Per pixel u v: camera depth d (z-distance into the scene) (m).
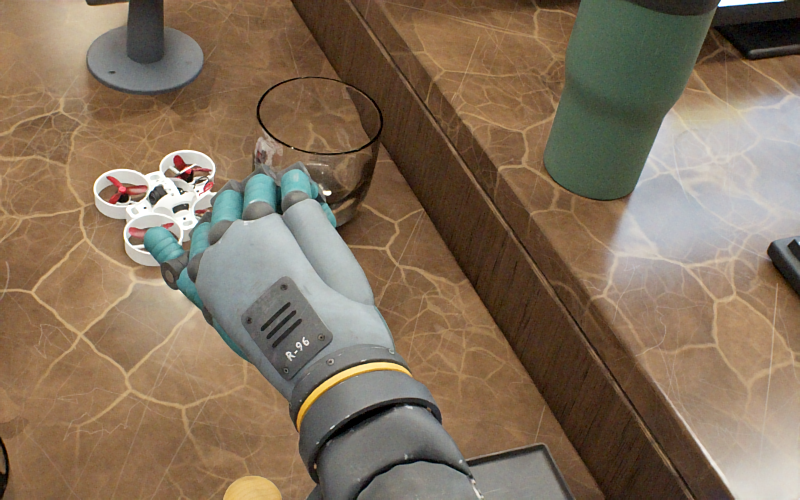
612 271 0.685
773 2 0.866
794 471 0.592
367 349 0.498
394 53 0.858
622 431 0.660
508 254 0.750
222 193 0.583
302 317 0.513
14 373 0.682
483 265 0.786
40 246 0.762
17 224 0.774
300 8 1.024
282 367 0.518
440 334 0.761
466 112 0.780
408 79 0.844
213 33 0.977
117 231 0.784
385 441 0.475
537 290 0.723
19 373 0.682
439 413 0.498
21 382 0.678
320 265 0.522
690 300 0.677
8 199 0.790
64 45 0.933
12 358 0.690
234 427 0.680
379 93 0.896
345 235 0.817
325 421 0.475
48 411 0.666
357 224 0.828
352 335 0.510
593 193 0.728
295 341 0.513
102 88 0.898
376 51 0.885
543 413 0.725
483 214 0.772
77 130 0.856
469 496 0.450
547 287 0.712
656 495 0.638
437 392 0.725
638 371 0.635
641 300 0.671
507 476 0.681
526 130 0.776
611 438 0.672
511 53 0.844
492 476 0.679
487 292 0.788
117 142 0.853
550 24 0.884
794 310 0.685
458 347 0.755
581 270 0.682
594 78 0.668
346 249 0.530
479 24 0.867
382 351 0.502
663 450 0.629
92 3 0.910
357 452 0.475
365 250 0.809
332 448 0.477
